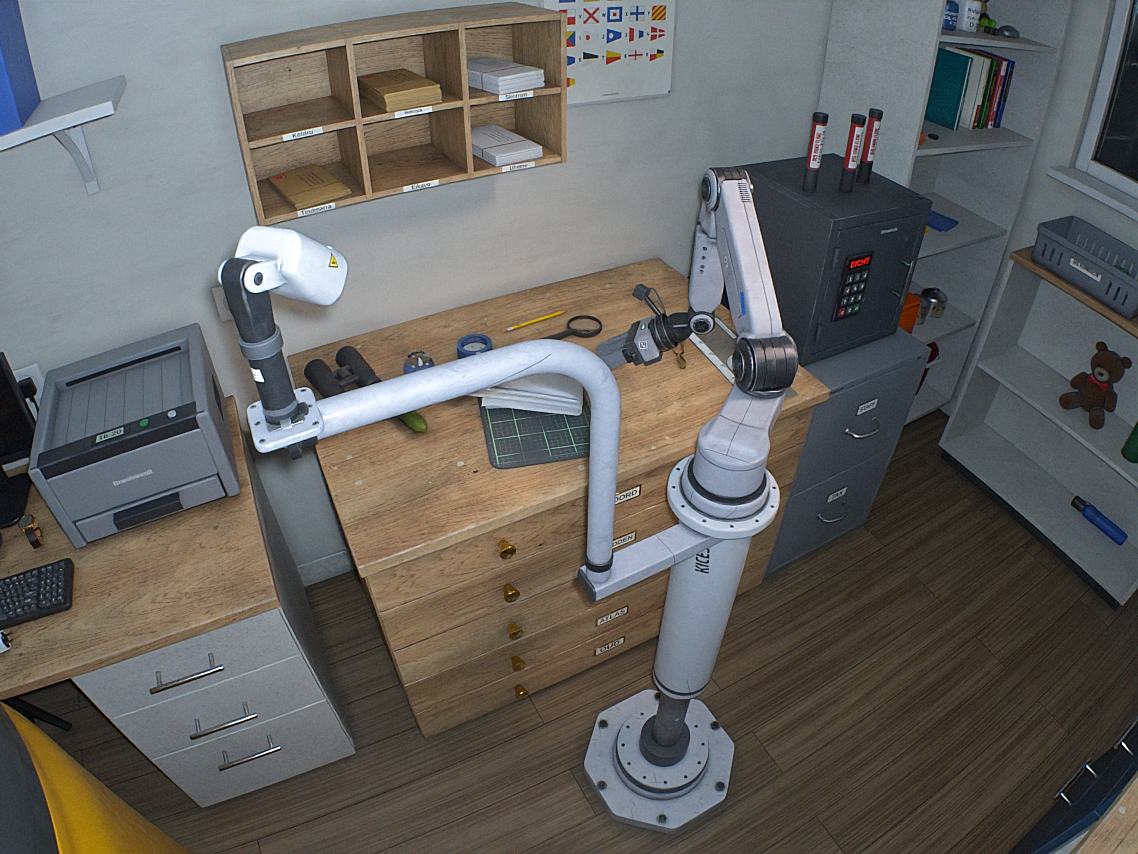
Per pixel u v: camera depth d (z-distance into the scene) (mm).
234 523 1262
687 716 1622
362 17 1226
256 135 1093
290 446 547
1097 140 1785
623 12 1460
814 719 1712
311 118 1154
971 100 1876
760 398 998
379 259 1567
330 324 1602
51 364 1299
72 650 1020
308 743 1484
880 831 1461
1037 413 2271
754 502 946
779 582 2067
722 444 927
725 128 1799
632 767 1523
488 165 1326
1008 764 1555
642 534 1499
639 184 1783
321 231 1458
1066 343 2081
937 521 2240
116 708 1135
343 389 1435
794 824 1496
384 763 1626
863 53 1672
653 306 1283
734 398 1002
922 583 2041
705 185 1056
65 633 1044
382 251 1559
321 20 1192
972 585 2024
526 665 1602
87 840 632
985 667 1793
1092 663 1761
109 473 1136
